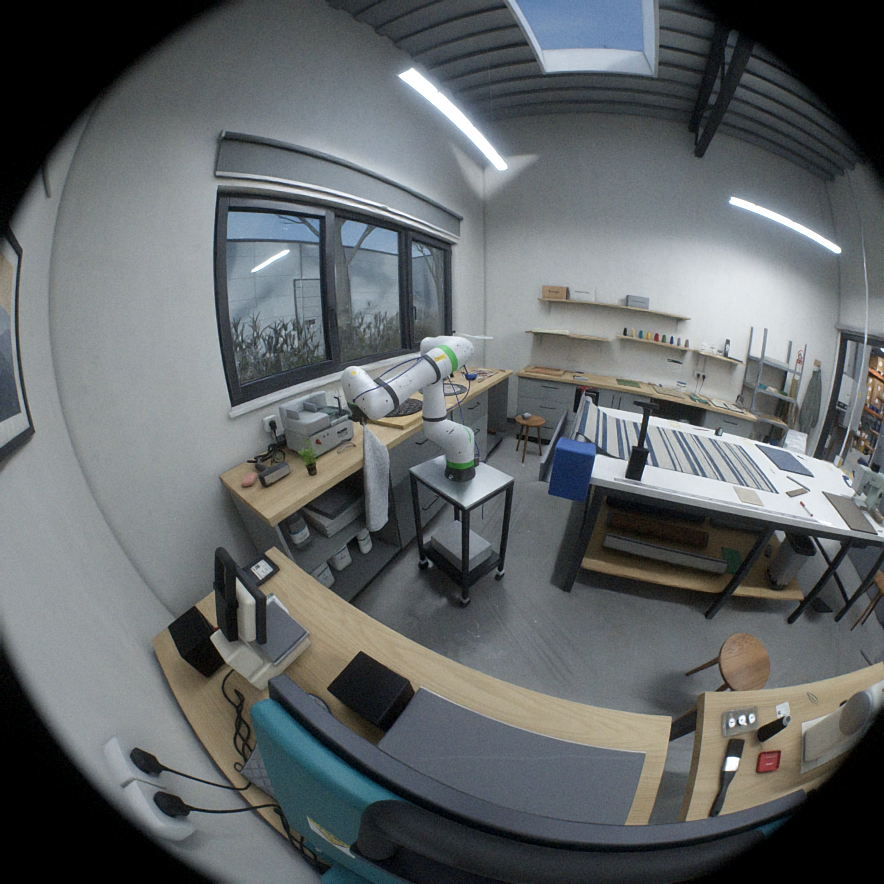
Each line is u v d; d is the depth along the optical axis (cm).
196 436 102.2
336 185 127.4
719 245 190.5
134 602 47.7
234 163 66.8
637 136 169.4
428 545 171.8
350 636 61.8
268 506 95.5
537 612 146.2
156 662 35.5
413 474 146.4
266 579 74.3
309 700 14.6
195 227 69.6
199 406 101.4
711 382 263.4
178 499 95.0
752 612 102.7
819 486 85.5
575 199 254.7
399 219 190.3
